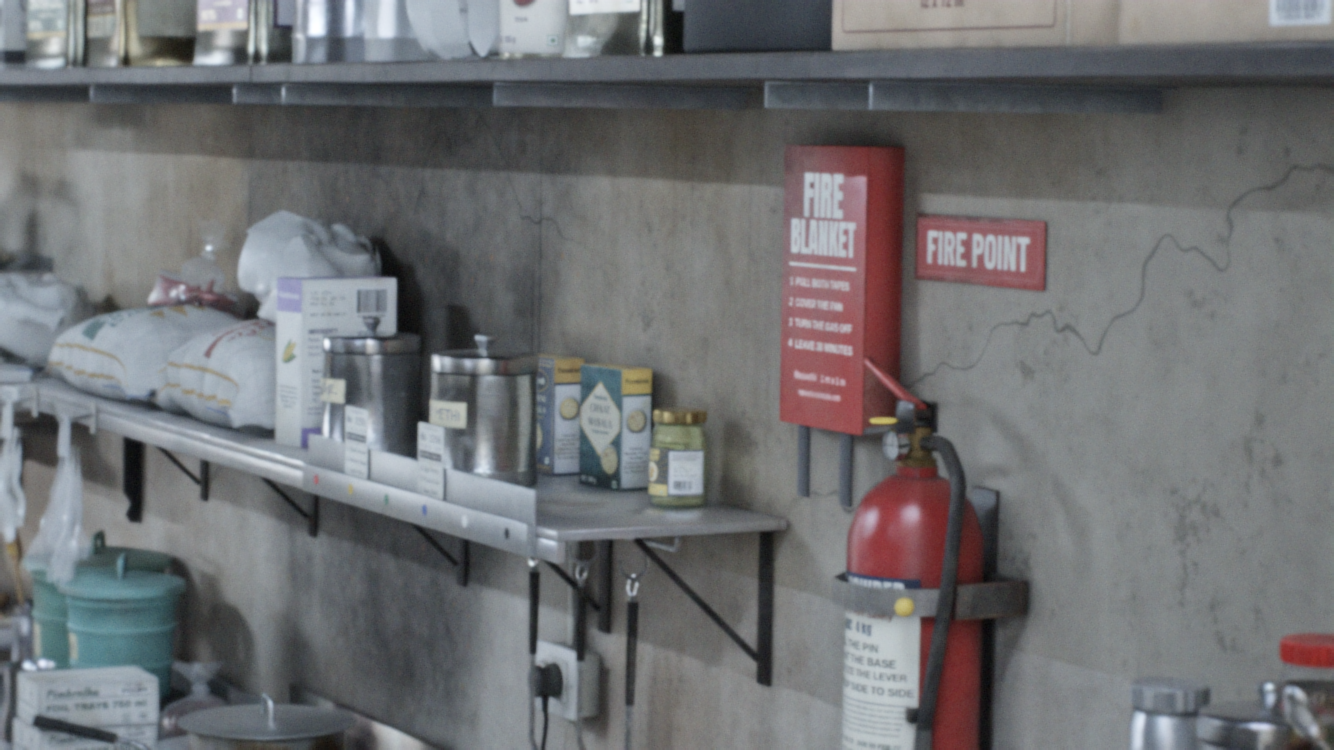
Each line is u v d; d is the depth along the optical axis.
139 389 4.877
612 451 3.921
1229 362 2.949
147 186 5.623
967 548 3.218
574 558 3.829
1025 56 2.639
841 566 3.568
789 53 2.985
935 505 3.212
